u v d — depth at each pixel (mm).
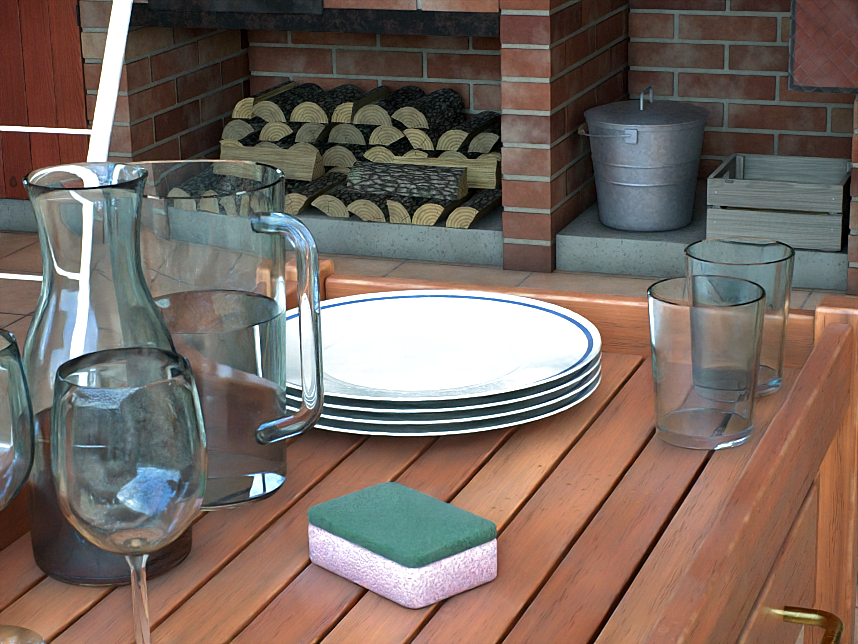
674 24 4966
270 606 1054
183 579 1091
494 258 4602
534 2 4364
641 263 4480
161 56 4926
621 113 4483
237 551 1130
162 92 4947
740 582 1045
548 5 4355
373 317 1446
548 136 4441
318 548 1095
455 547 1051
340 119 5034
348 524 1076
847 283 4300
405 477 1231
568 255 4536
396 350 1382
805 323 1410
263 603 1060
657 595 1056
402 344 1396
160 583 1086
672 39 4979
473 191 4847
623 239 4480
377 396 1263
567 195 4606
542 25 4372
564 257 4541
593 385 1337
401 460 1260
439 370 1337
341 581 1083
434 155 5045
